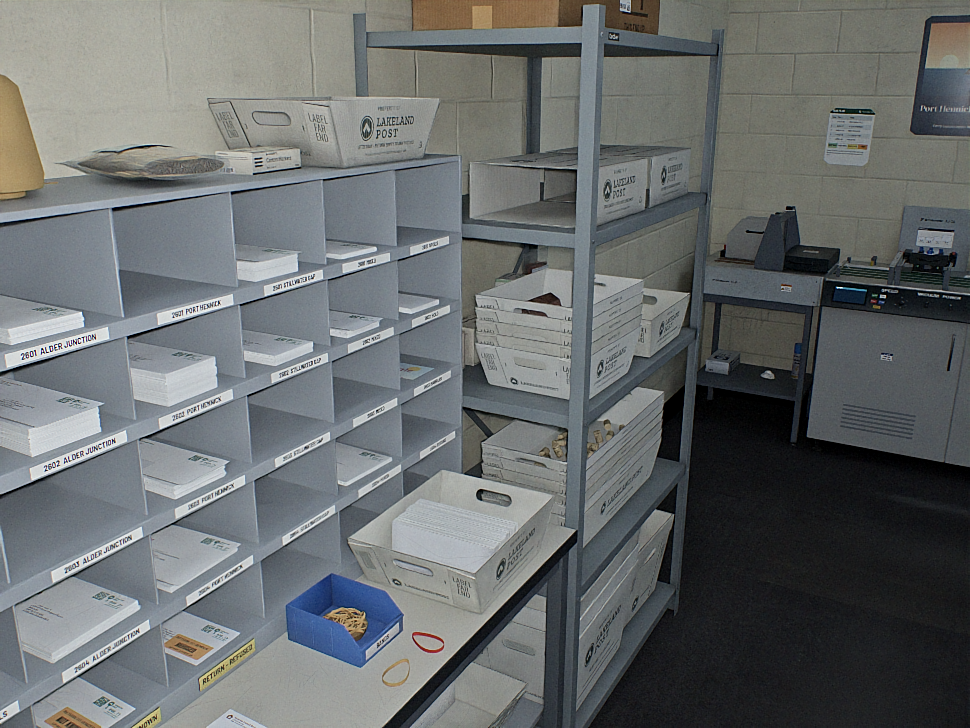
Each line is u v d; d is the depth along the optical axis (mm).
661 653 2844
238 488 1490
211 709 1456
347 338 1719
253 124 1661
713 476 4134
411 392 1915
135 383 1374
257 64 1814
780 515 3762
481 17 1936
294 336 1709
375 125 1681
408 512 1894
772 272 4303
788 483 4066
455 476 2058
